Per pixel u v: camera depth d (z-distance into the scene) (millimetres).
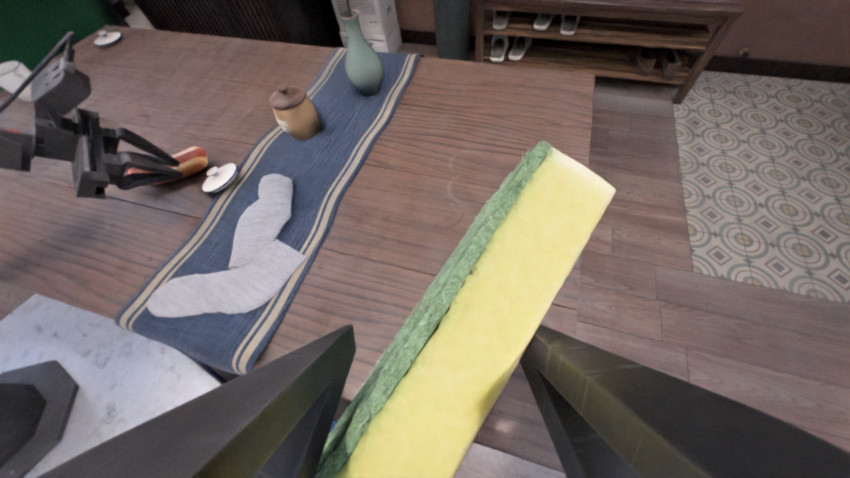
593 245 1291
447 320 81
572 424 72
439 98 666
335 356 83
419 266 461
